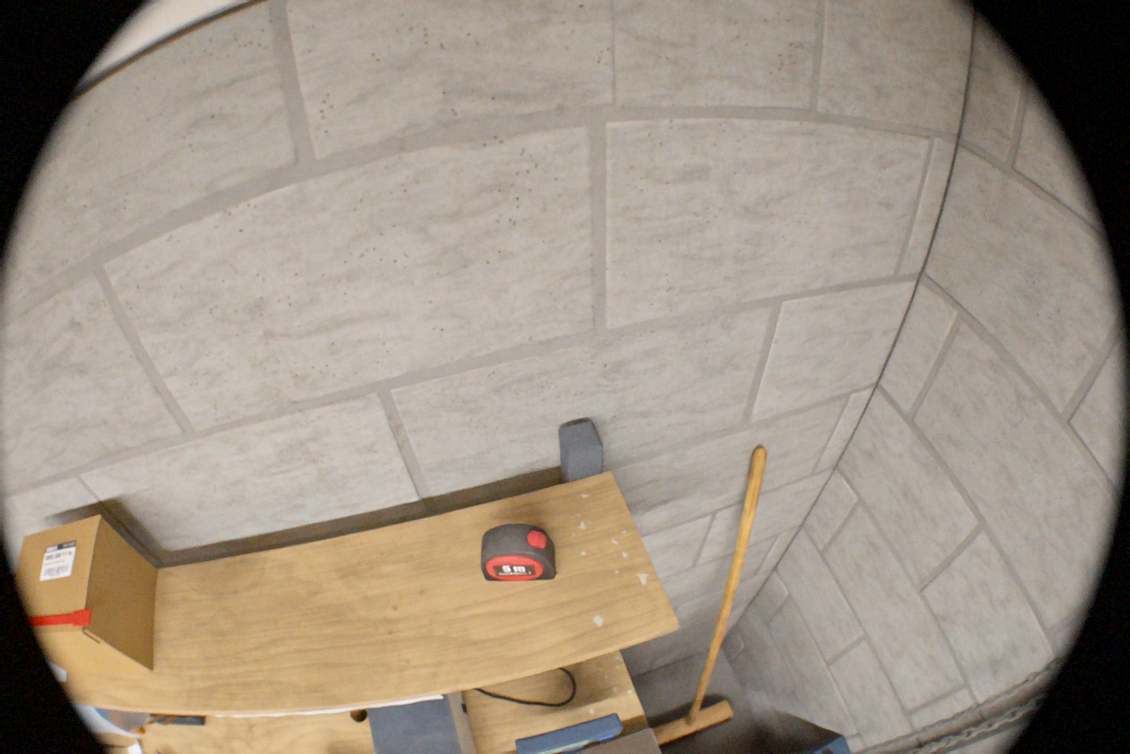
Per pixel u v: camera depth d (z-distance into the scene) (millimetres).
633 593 483
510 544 456
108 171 247
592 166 393
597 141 378
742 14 315
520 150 366
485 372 511
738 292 532
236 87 257
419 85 307
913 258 575
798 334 610
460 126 340
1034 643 416
